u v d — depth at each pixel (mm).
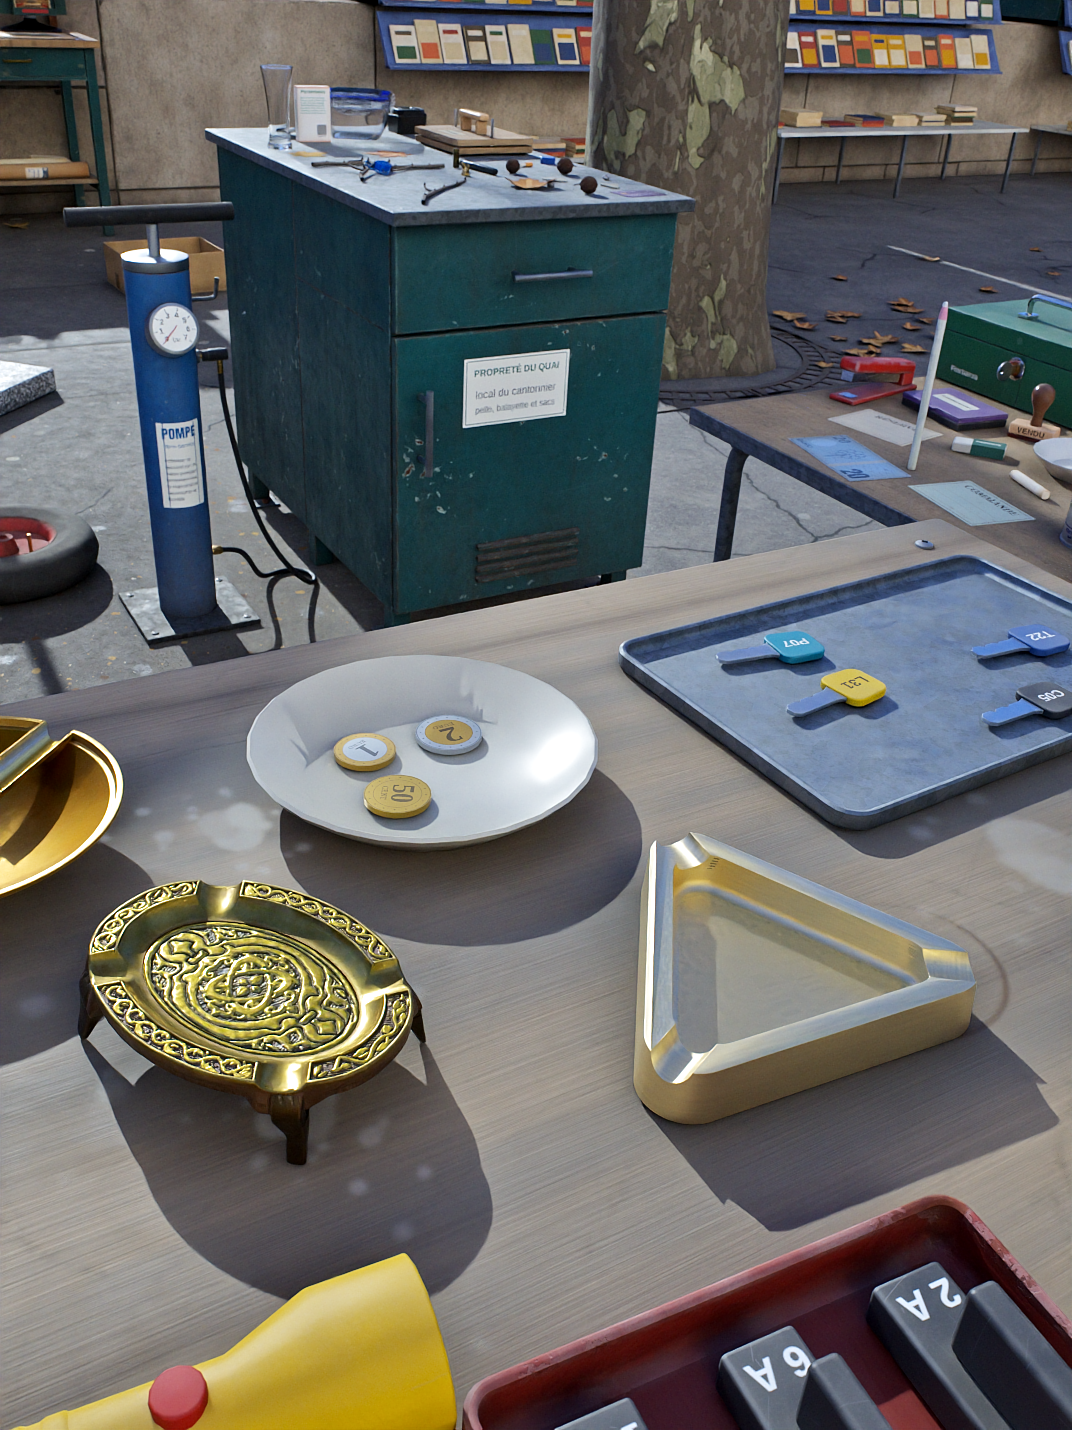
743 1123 347
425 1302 258
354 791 467
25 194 5847
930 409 1492
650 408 2460
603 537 2552
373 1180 325
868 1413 242
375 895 422
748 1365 270
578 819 464
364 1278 264
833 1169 335
